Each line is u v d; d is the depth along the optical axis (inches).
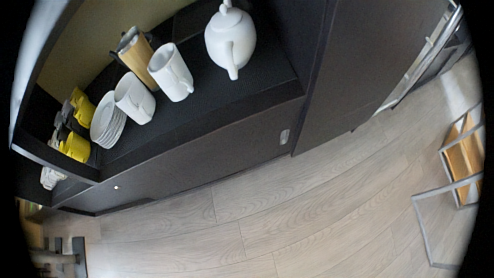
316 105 13.91
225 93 14.62
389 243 21.99
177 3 22.14
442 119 26.21
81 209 23.21
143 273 28.19
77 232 34.27
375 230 23.99
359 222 25.54
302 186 30.56
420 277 15.77
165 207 33.54
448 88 28.35
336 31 7.29
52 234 35.60
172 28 21.33
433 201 20.79
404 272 18.19
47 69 14.43
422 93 30.92
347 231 25.58
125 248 30.88
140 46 12.04
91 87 22.88
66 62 17.19
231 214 31.01
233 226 30.11
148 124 15.19
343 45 8.30
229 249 28.59
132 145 14.70
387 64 11.28
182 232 31.00
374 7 6.00
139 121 14.14
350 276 22.15
